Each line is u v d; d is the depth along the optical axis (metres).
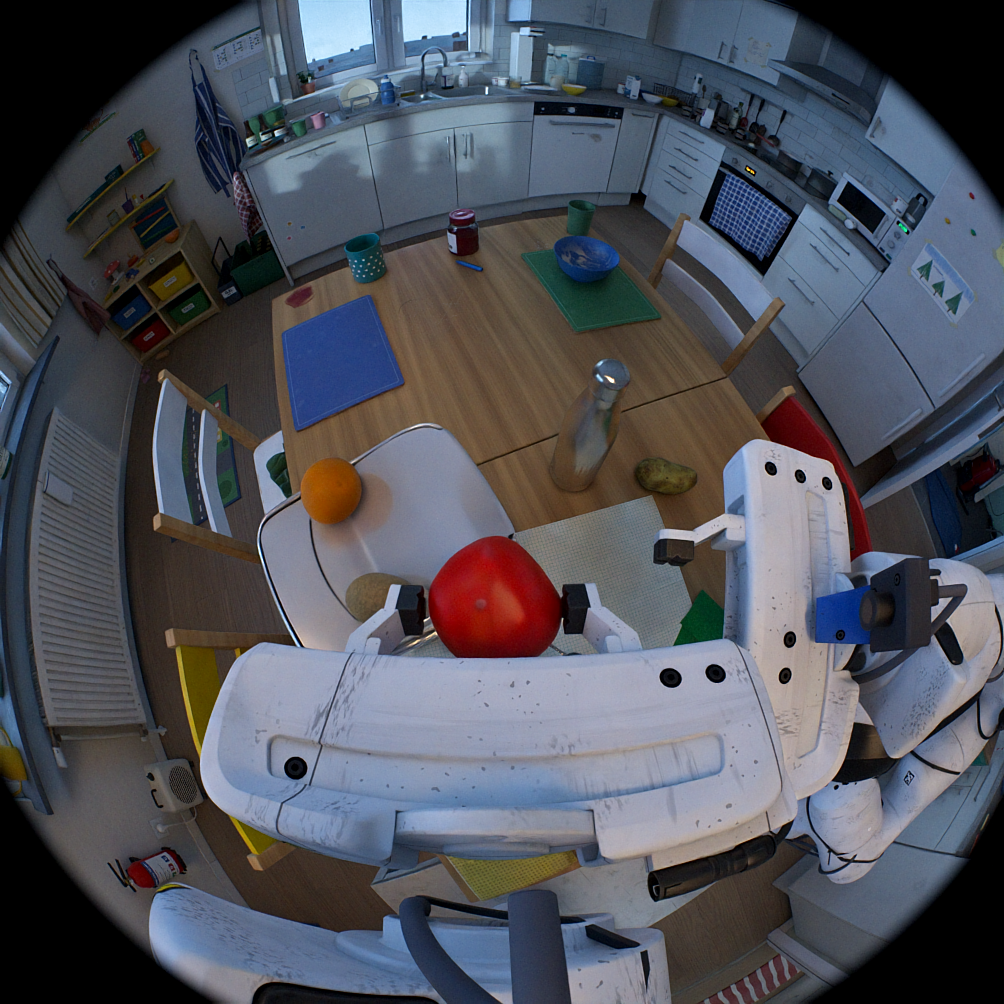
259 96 0.800
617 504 0.591
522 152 1.541
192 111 0.601
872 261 0.880
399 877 0.482
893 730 0.104
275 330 0.700
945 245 0.439
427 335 0.690
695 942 0.738
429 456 0.301
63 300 0.708
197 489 1.347
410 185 1.532
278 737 0.095
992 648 0.127
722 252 0.765
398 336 0.689
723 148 1.232
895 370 1.023
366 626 0.146
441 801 0.086
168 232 1.210
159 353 1.643
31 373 0.572
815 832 0.258
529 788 0.090
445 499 0.290
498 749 0.099
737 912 0.788
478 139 1.384
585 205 0.778
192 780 0.899
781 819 0.075
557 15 0.706
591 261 0.761
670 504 0.594
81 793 0.355
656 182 1.860
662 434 0.636
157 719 0.998
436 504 0.289
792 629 0.150
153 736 0.932
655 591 0.547
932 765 0.179
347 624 0.263
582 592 0.168
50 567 0.625
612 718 0.107
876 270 0.908
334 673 0.117
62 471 0.774
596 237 0.835
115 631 0.919
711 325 1.756
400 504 0.294
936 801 0.440
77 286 0.803
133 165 0.621
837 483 0.172
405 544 0.287
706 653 0.125
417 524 0.288
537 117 1.321
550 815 0.073
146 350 1.572
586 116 1.361
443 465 0.298
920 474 0.959
